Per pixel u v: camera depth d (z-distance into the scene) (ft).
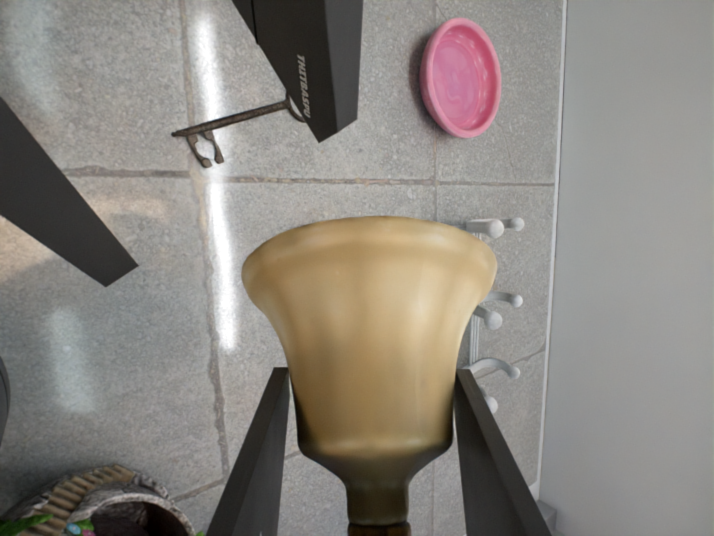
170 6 0.975
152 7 0.953
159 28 0.967
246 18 0.290
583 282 2.064
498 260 1.873
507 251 1.906
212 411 1.166
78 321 0.947
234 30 1.070
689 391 1.744
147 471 1.079
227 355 1.172
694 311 1.697
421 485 1.754
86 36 0.886
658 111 1.714
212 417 1.168
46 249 0.894
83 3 0.875
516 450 2.185
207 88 1.049
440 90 1.491
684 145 1.656
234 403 1.202
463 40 1.510
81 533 0.760
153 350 1.052
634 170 1.817
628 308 1.907
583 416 2.144
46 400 0.927
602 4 1.832
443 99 1.505
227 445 1.206
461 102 1.563
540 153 1.967
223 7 1.046
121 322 1.001
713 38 1.535
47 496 0.776
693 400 1.735
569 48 1.975
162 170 1.012
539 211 2.023
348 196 1.347
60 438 0.953
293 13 0.251
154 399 1.068
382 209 1.438
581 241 2.047
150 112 0.980
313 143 1.248
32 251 0.879
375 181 1.404
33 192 0.174
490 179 1.767
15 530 0.670
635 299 1.878
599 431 2.084
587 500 2.176
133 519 1.052
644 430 1.909
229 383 1.186
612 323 1.973
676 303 1.747
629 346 1.922
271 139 1.168
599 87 1.890
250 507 0.265
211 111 1.062
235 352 1.185
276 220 1.209
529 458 2.281
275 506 0.345
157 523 1.057
